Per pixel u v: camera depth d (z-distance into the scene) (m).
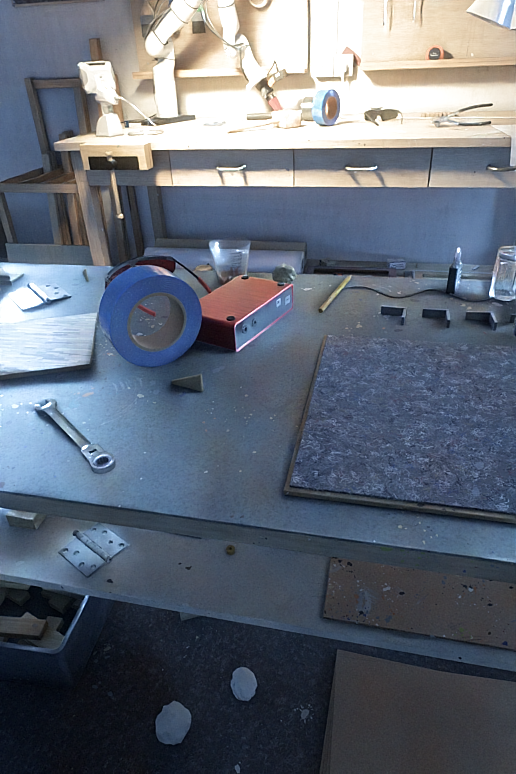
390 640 0.800
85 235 3.041
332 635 0.819
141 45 2.556
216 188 2.862
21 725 1.119
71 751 1.073
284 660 1.215
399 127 2.059
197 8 2.179
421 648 0.789
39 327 0.868
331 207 2.782
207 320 0.786
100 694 1.167
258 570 0.917
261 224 2.909
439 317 0.856
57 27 2.624
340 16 2.353
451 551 0.464
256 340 0.816
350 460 0.558
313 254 2.932
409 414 0.622
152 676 1.196
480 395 0.650
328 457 0.563
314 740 1.072
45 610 1.345
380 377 0.694
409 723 1.076
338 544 0.486
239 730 1.094
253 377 0.724
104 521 0.542
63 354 0.786
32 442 0.621
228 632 1.279
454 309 0.881
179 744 1.076
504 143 1.763
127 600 0.890
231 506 0.521
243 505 0.521
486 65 2.231
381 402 0.646
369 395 0.659
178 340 0.759
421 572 0.894
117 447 0.607
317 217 2.824
